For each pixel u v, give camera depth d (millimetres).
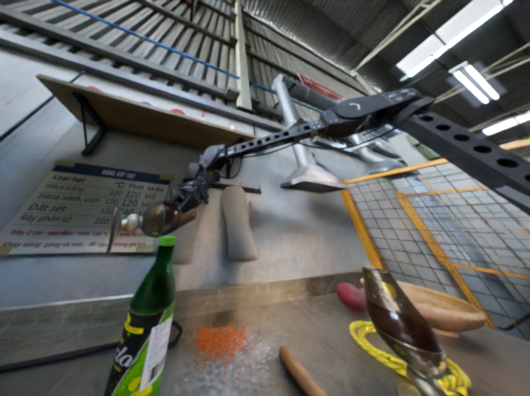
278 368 240
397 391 209
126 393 126
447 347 303
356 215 772
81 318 296
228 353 261
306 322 359
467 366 262
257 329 327
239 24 2059
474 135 201
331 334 323
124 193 493
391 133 1618
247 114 965
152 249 444
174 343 272
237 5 2738
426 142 238
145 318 152
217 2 2831
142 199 504
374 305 241
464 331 356
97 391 196
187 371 228
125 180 514
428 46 4177
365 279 268
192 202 302
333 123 294
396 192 1270
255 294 433
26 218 379
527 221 857
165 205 283
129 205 480
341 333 328
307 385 196
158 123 542
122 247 421
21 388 195
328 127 306
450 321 319
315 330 333
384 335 222
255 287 442
